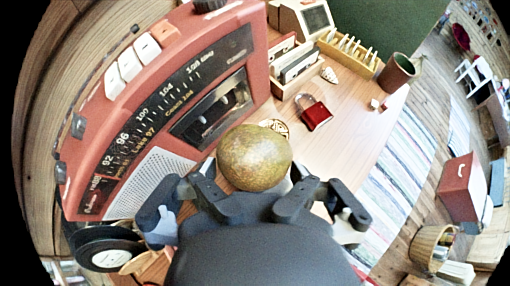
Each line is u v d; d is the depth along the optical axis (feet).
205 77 0.467
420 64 2.749
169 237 0.202
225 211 0.228
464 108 3.653
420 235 2.329
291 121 0.946
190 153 0.719
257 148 0.447
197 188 0.305
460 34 3.729
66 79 0.283
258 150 0.446
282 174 0.517
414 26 0.737
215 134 0.778
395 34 0.963
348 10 1.138
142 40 0.321
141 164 0.472
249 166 0.433
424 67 4.222
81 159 0.247
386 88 0.966
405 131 3.399
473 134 3.235
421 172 3.036
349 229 0.253
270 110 0.972
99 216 0.367
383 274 2.328
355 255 2.596
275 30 1.214
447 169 2.734
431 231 2.061
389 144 3.314
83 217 0.272
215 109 0.767
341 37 1.045
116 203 0.440
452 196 2.172
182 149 0.644
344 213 0.277
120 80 0.288
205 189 0.293
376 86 1.019
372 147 0.883
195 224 0.220
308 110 0.878
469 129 3.307
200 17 0.374
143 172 0.506
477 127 3.323
